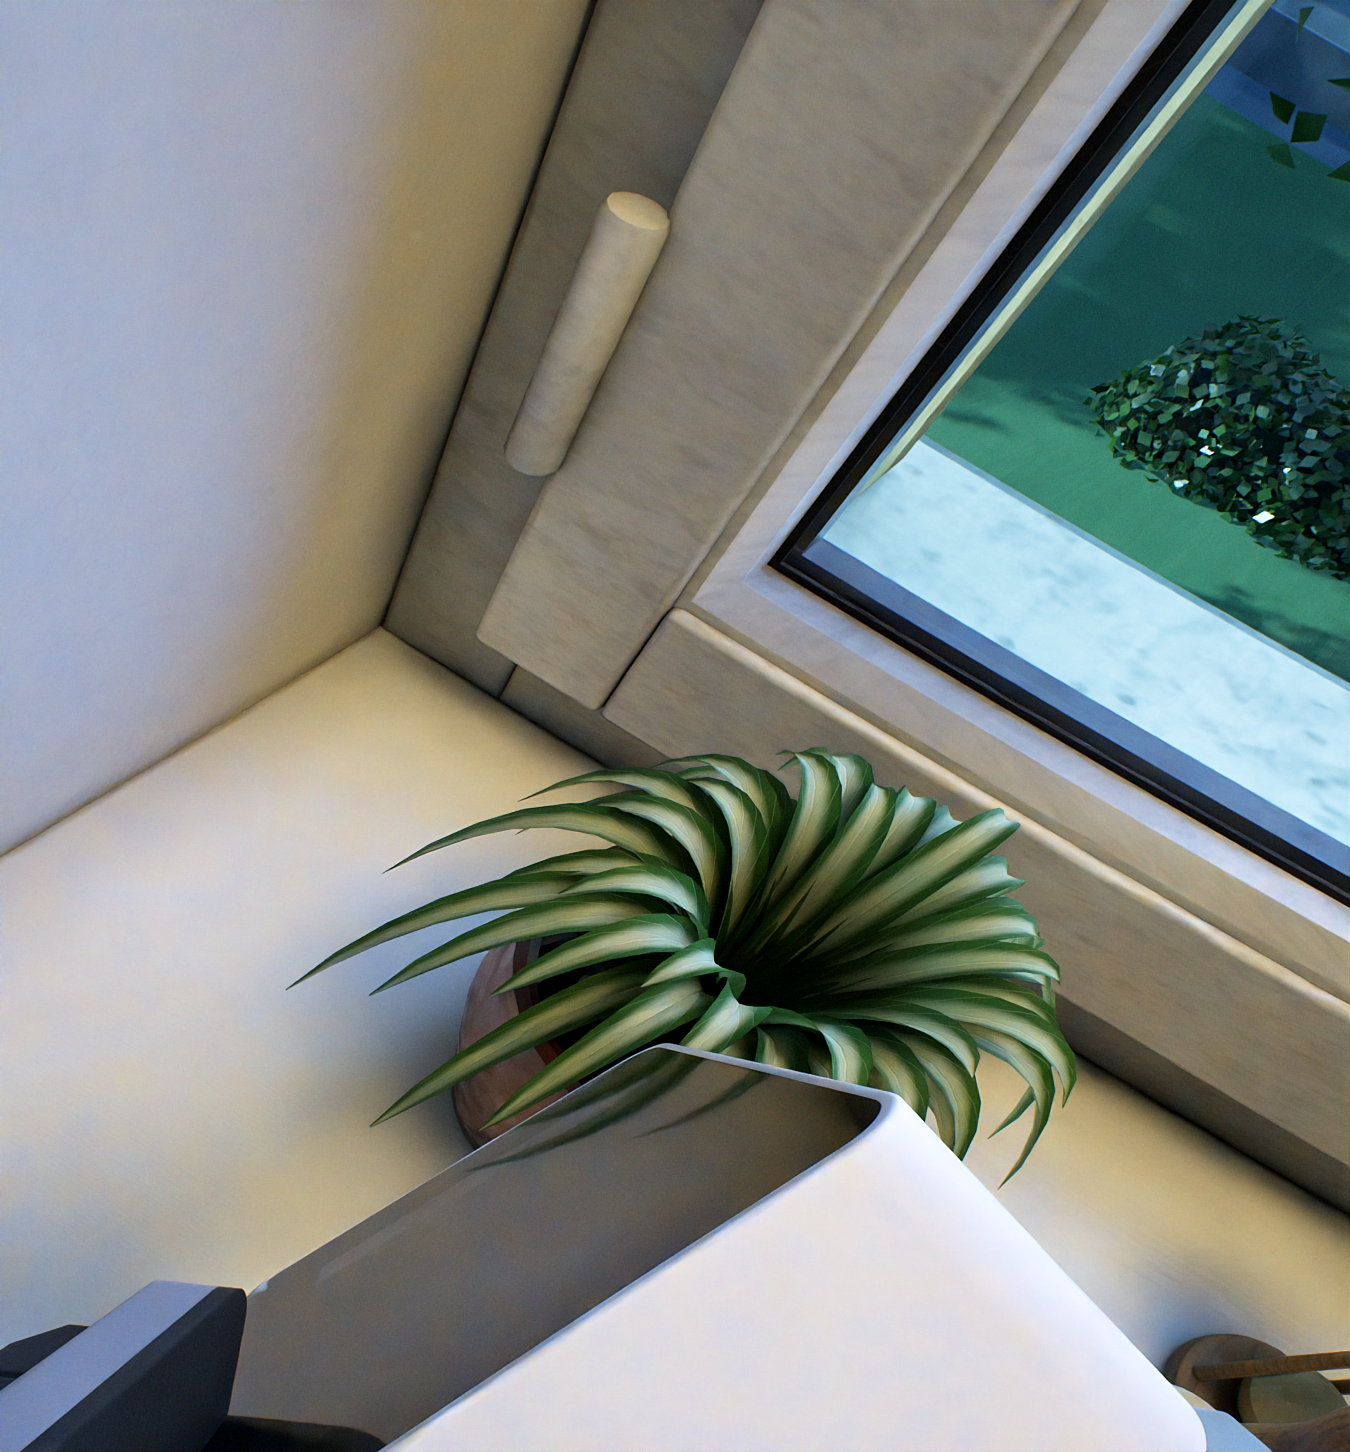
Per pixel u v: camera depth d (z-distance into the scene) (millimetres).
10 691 340
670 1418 85
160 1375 92
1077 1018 483
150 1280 351
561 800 485
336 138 275
